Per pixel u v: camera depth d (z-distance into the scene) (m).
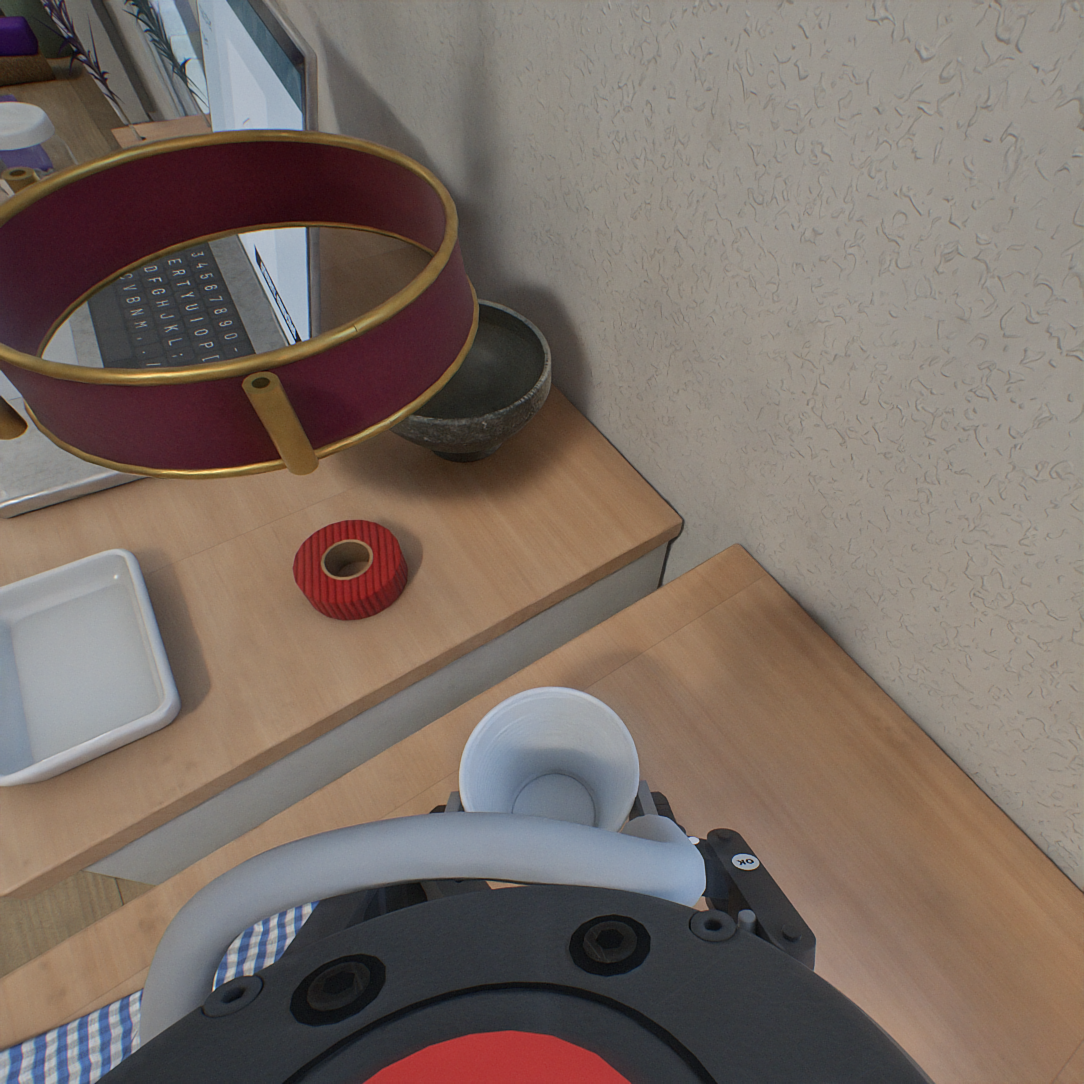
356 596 0.371
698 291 0.338
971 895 0.304
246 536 0.414
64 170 0.263
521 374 0.464
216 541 0.410
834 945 0.287
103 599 0.376
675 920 0.052
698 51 0.267
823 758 0.334
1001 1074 0.266
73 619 0.367
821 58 0.227
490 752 0.260
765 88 0.250
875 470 0.298
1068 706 0.274
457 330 0.281
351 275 0.575
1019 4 0.176
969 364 0.237
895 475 0.290
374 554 0.388
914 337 0.250
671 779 0.321
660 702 0.343
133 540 0.405
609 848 0.058
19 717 0.334
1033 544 0.251
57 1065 0.239
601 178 0.358
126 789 0.325
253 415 0.227
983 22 0.184
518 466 0.467
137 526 0.411
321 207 0.327
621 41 0.298
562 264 0.435
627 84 0.308
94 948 0.263
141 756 0.334
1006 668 0.292
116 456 0.234
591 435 0.490
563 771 0.318
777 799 0.320
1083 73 0.172
